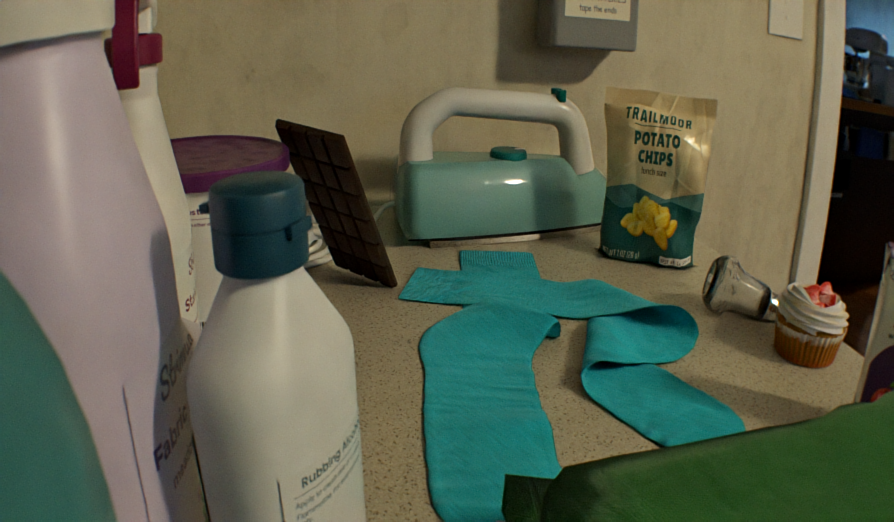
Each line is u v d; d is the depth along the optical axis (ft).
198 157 1.627
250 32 2.544
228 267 0.670
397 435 1.339
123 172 0.675
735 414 1.393
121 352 0.648
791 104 3.077
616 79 2.877
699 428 1.346
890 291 1.177
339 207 1.857
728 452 0.970
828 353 1.571
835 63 3.001
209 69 2.555
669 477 0.924
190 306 1.213
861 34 10.862
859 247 10.664
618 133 2.200
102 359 0.624
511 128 2.858
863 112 9.861
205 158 1.616
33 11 0.540
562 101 2.424
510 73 2.786
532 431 1.329
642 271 2.204
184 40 2.501
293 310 0.692
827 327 1.545
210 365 0.668
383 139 2.773
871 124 9.966
